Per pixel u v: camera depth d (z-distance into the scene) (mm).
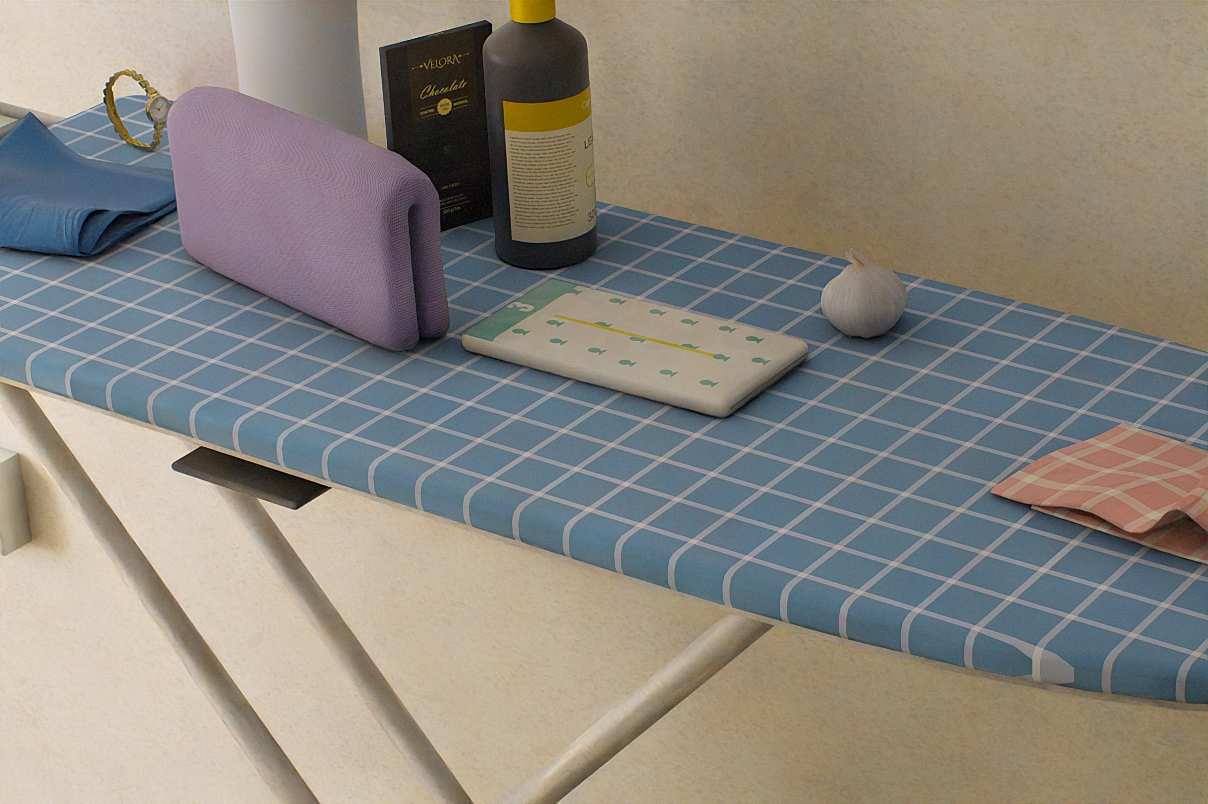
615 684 2227
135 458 2464
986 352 1760
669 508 1605
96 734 2650
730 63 1936
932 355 1759
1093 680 1453
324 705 2442
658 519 1594
